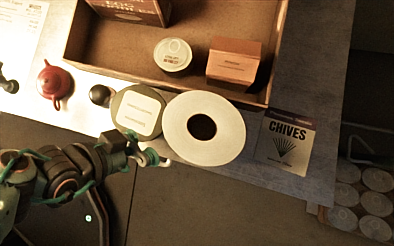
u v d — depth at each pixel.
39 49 1.080
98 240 1.508
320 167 0.785
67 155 0.613
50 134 1.941
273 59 0.722
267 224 1.529
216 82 0.801
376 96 1.494
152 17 0.878
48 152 0.587
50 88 0.966
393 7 1.221
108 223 1.586
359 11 1.284
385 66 1.504
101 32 1.012
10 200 0.490
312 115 0.807
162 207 1.674
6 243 1.516
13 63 1.102
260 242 1.526
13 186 0.506
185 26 0.932
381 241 1.321
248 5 0.890
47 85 0.966
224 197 1.597
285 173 0.802
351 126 1.419
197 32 0.919
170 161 0.965
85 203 1.555
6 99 1.087
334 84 0.805
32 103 1.051
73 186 0.564
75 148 0.620
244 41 0.703
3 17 1.153
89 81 1.000
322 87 0.811
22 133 2.003
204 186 1.631
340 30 0.821
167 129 0.689
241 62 0.679
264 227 1.531
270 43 0.821
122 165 0.632
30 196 0.533
